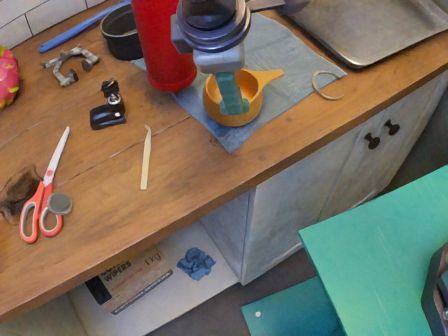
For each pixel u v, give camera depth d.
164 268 1.165
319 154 0.702
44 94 0.657
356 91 0.642
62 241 0.503
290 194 0.807
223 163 0.567
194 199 0.536
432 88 0.866
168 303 1.208
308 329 1.245
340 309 0.516
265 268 1.224
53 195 0.523
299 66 0.673
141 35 0.486
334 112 0.616
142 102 0.634
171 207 0.530
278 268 1.385
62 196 0.527
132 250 0.515
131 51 0.667
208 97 0.552
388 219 0.589
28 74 0.692
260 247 0.972
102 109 0.591
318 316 1.268
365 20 0.755
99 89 0.655
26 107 0.642
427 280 0.520
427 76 0.682
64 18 0.780
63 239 0.505
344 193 1.063
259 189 0.662
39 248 0.496
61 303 1.070
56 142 0.595
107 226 0.515
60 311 1.010
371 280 0.536
